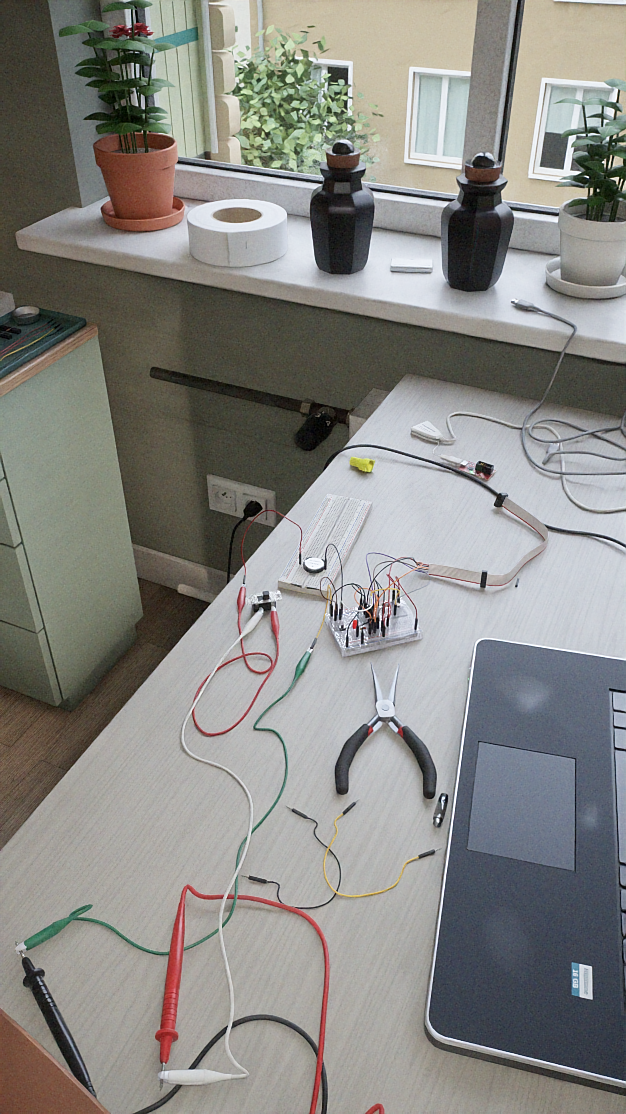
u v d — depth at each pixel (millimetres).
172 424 1817
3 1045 374
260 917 651
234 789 738
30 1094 368
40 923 649
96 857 690
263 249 1392
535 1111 554
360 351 1533
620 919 634
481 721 772
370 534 1009
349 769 754
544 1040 569
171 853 692
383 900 661
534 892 647
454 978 599
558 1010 583
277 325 1575
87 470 1611
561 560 972
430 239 1488
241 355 1645
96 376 1563
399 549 987
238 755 766
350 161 1281
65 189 1607
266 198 1586
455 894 646
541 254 1432
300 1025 593
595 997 590
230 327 1621
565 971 603
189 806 726
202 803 728
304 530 1015
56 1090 366
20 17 1458
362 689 825
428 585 939
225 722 794
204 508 1915
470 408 1231
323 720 796
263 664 850
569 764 736
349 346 1536
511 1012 582
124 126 1421
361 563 968
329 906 658
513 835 684
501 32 1288
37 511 1514
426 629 887
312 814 719
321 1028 583
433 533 1010
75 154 1563
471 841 680
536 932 624
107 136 1525
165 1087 565
